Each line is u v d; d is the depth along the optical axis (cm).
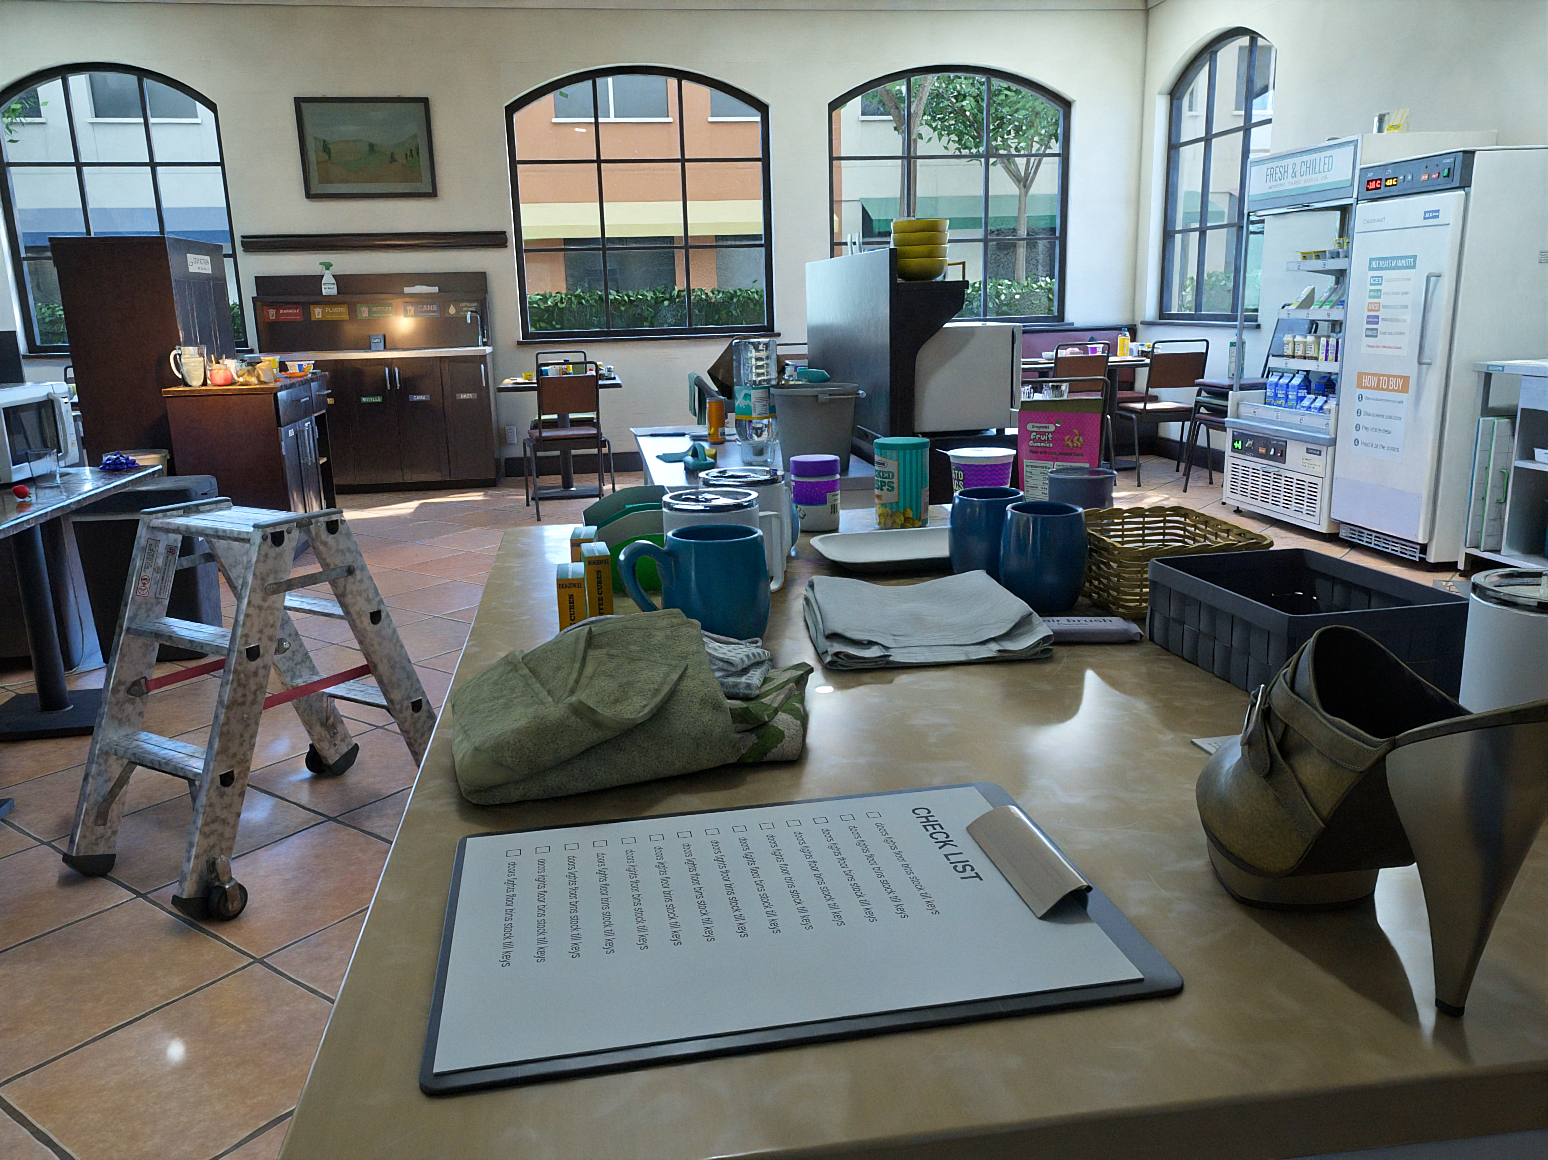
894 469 150.3
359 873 259.4
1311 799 52.9
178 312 576.4
